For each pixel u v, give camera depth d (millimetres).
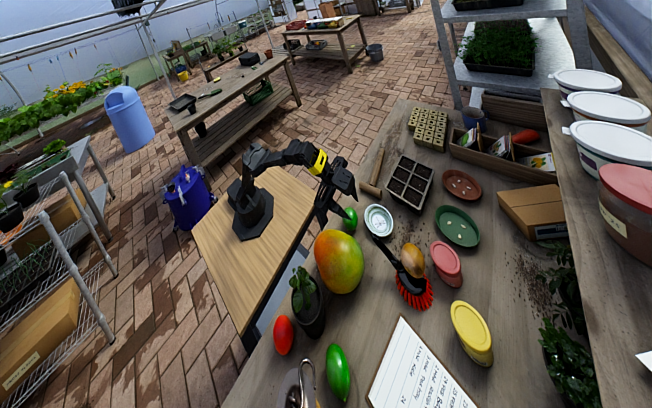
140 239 1797
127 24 3991
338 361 457
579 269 323
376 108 2392
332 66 3822
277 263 742
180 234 1724
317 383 467
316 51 4203
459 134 875
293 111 2870
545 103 602
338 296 580
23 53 3132
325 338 521
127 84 5106
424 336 479
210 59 7767
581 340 419
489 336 426
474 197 689
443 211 678
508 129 871
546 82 865
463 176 753
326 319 548
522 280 508
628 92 612
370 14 6187
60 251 1137
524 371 408
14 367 1047
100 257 1759
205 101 2296
